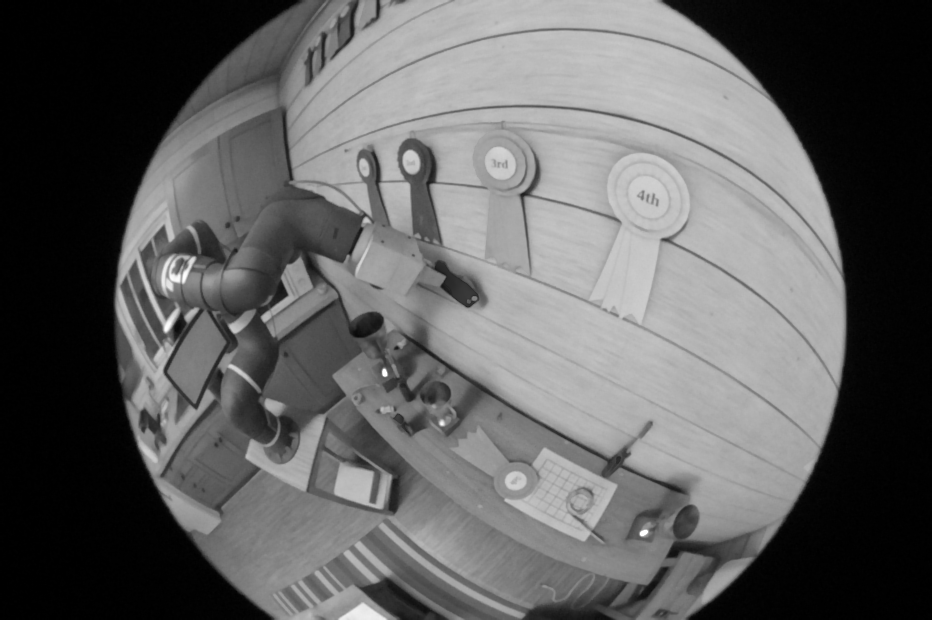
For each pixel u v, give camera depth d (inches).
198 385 10.65
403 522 42.12
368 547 34.72
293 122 25.69
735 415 9.00
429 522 42.81
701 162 5.52
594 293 13.49
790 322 4.38
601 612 14.32
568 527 15.49
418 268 13.81
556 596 24.38
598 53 4.81
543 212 12.83
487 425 24.81
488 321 21.70
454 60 8.69
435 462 21.61
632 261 10.64
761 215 4.21
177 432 14.16
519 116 9.82
